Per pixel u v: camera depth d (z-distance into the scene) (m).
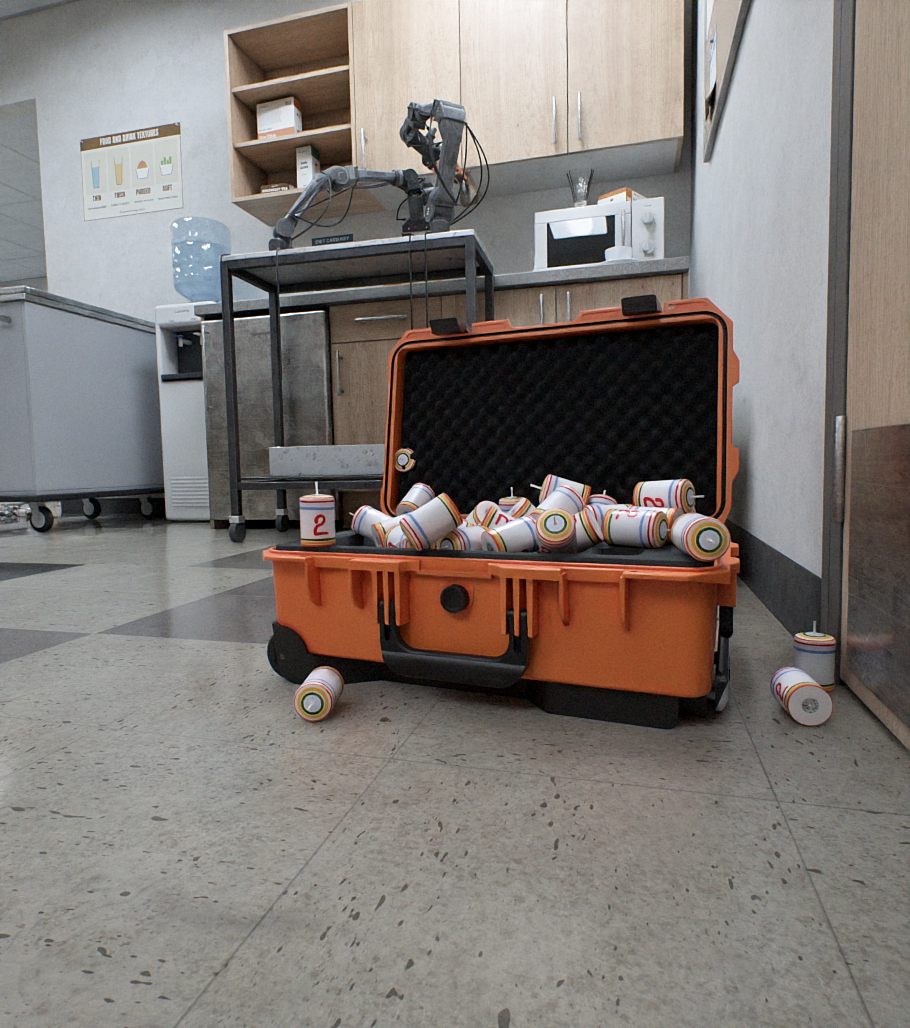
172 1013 0.308
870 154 0.627
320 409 2.524
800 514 0.930
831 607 0.744
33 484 2.637
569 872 0.407
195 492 3.004
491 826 0.460
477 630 0.672
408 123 2.292
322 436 2.530
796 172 0.952
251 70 3.008
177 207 3.323
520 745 0.590
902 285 0.553
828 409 0.755
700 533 0.582
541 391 0.981
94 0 3.362
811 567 0.873
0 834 0.463
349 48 2.688
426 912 0.373
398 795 0.506
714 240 1.904
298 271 2.286
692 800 0.489
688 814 0.470
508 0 2.504
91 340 2.897
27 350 2.593
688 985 0.318
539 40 2.485
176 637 0.991
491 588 0.661
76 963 0.340
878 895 0.380
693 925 0.359
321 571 0.740
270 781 0.532
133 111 3.350
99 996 0.319
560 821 0.464
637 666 0.611
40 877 0.413
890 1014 0.299
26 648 0.947
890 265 0.579
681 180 2.684
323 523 0.751
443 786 0.518
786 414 1.014
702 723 0.630
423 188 2.450
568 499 0.755
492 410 1.016
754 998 0.309
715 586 0.597
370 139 2.693
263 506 2.623
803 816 0.464
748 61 1.345
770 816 0.465
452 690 0.736
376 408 2.504
